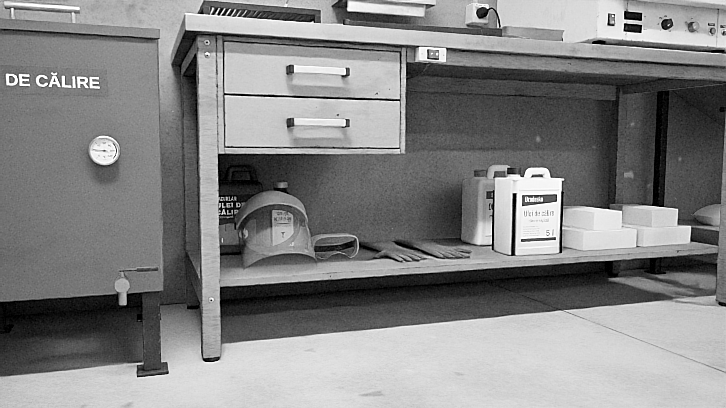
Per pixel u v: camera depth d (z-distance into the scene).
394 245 2.076
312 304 2.174
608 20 1.926
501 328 1.892
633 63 1.944
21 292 1.377
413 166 2.425
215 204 1.548
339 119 1.602
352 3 2.168
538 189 1.993
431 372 1.514
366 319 1.985
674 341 1.770
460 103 2.471
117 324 1.915
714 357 1.634
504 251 2.025
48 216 1.383
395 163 2.398
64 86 1.372
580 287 2.466
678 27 2.024
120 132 1.419
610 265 2.691
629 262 2.824
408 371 1.520
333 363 1.575
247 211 1.786
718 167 2.958
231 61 1.532
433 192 2.463
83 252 1.413
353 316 2.020
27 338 1.770
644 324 1.943
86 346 1.701
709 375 1.503
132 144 1.429
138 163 1.437
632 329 1.888
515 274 2.624
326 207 2.319
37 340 1.752
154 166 1.449
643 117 2.783
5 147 1.344
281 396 1.362
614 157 2.652
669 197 2.872
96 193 1.412
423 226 2.460
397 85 1.685
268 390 1.396
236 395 1.367
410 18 2.370
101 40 1.390
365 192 2.366
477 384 1.438
